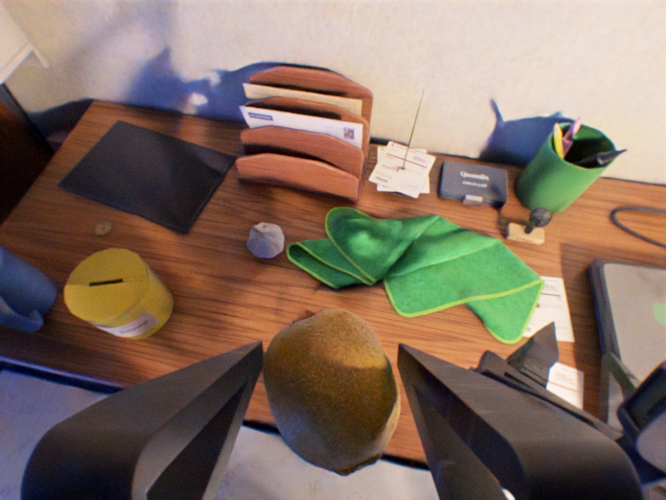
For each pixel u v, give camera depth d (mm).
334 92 509
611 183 559
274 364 128
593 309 467
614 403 287
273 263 500
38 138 820
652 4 375
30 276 437
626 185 557
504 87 482
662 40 400
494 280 481
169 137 605
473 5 407
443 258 483
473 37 436
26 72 648
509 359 301
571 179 463
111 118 632
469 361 438
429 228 519
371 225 508
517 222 528
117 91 640
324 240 510
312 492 387
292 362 123
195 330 458
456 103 518
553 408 81
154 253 509
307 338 127
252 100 522
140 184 560
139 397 83
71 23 540
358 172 541
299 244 499
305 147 519
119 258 409
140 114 636
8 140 727
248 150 551
